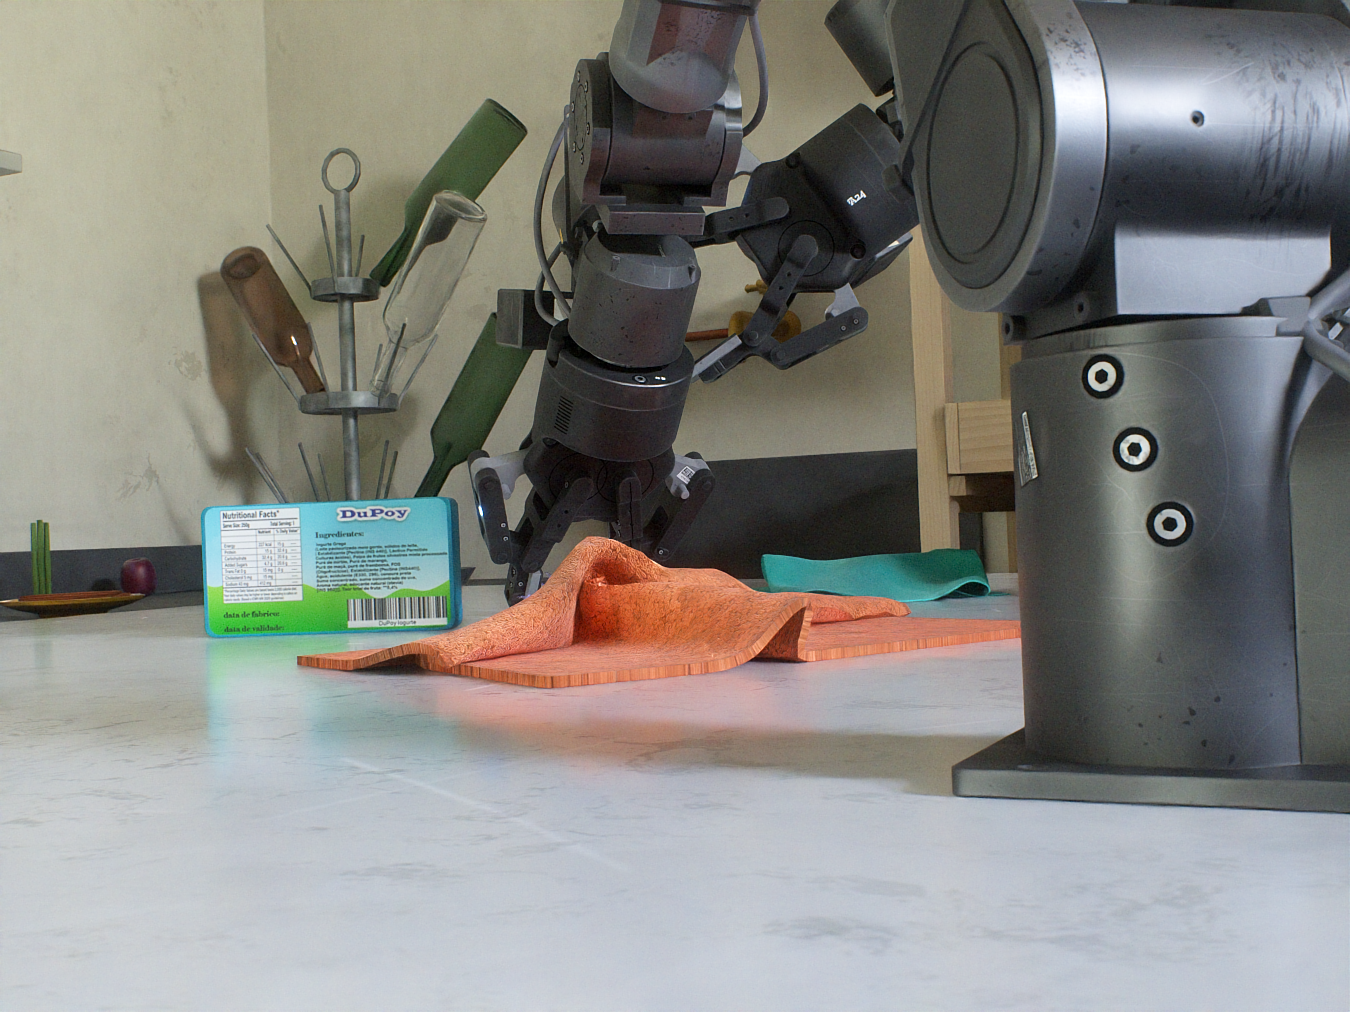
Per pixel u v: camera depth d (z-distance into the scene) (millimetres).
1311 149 284
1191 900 205
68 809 315
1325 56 289
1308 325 282
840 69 2110
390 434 2440
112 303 2224
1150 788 272
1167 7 294
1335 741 275
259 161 2524
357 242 2466
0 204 2053
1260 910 199
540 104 2317
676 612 614
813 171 840
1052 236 277
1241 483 276
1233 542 276
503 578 2335
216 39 2444
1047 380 294
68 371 2146
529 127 2325
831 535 2101
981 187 294
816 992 172
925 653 601
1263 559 277
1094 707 287
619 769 338
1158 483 279
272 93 2538
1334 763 275
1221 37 286
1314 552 276
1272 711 276
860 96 2098
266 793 325
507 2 2341
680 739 383
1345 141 286
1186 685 277
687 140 691
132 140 2273
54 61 2146
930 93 313
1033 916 200
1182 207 281
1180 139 277
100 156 2215
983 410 1586
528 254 2328
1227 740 276
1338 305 314
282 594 892
